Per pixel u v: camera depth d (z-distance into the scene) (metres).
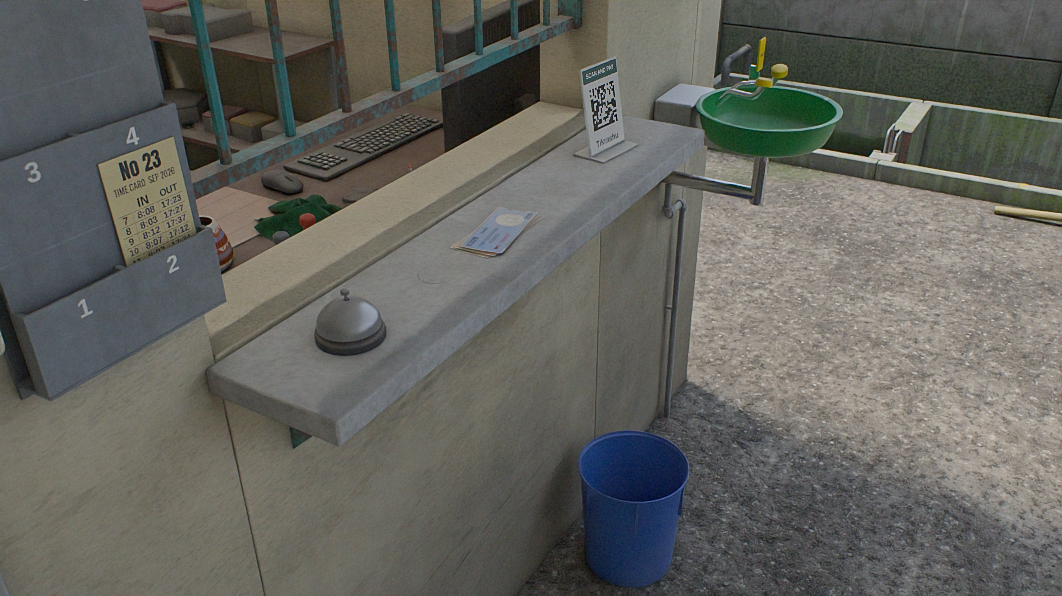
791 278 3.300
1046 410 2.630
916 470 2.414
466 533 1.774
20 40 0.784
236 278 1.258
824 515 2.274
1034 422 2.583
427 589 1.696
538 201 1.480
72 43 0.823
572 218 1.424
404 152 2.314
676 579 2.101
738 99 2.094
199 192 1.088
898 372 2.794
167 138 0.911
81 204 0.851
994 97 4.673
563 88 1.857
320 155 2.246
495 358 1.696
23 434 0.905
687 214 2.407
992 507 2.296
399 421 1.471
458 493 1.705
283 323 1.166
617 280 2.109
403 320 1.169
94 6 0.832
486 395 1.702
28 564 0.948
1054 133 4.441
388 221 1.409
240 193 2.094
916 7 4.675
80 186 0.846
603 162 1.613
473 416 1.680
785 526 2.242
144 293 0.916
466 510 1.750
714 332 2.996
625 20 1.806
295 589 1.347
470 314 1.181
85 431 0.964
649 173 1.577
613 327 2.161
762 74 5.225
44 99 0.814
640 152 1.658
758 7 5.074
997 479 2.383
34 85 0.804
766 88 2.086
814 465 2.433
